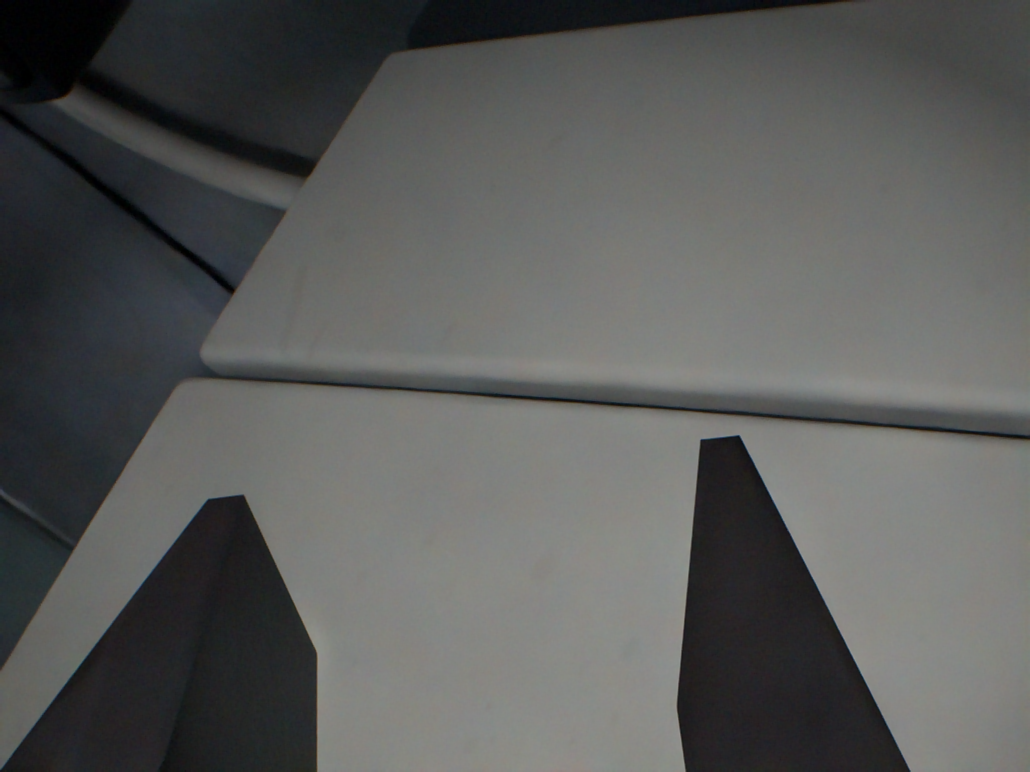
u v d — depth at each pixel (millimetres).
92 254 478
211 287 493
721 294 242
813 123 247
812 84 251
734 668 88
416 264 286
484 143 290
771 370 230
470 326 270
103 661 96
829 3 257
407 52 318
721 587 92
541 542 240
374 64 366
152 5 385
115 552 298
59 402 479
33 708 292
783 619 90
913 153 233
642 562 228
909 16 246
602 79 280
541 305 263
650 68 274
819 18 256
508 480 250
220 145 428
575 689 225
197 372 494
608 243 260
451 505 254
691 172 257
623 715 219
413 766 235
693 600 92
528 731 226
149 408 489
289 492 278
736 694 87
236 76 396
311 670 109
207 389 305
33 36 350
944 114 233
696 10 276
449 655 241
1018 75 229
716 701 87
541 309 262
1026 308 211
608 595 229
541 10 299
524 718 228
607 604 228
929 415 216
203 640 96
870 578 206
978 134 228
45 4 350
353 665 251
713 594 92
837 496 215
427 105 305
